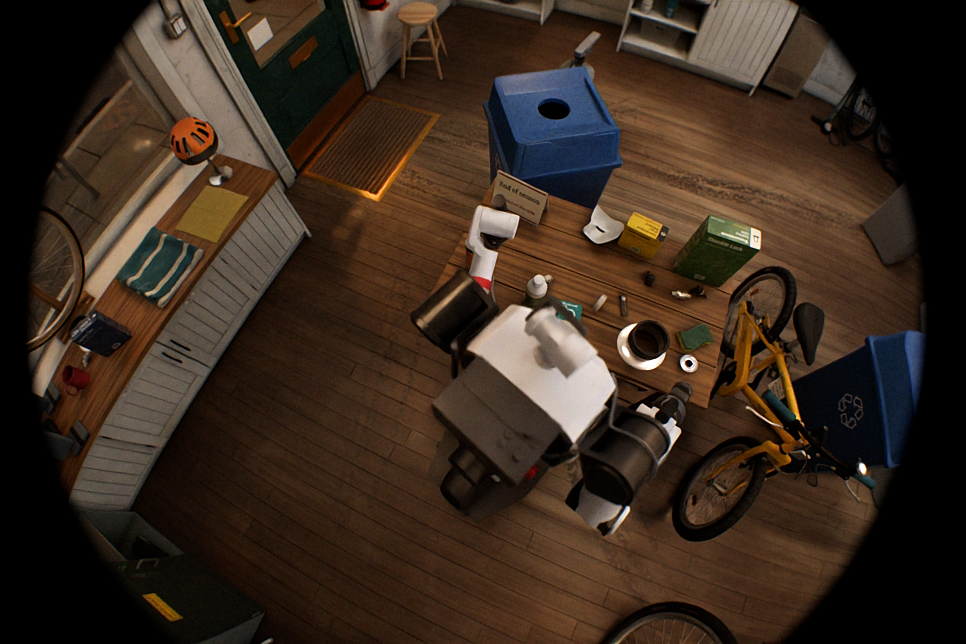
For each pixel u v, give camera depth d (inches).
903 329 80.33
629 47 119.35
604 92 112.27
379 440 74.14
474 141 104.59
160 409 67.53
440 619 61.87
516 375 27.67
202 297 68.68
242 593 60.55
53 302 58.37
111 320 56.59
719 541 65.32
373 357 80.81
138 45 52.08
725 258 48.50
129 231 69.19
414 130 106.54
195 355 71.48
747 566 63.21
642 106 109.76
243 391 78.31
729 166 100.30
